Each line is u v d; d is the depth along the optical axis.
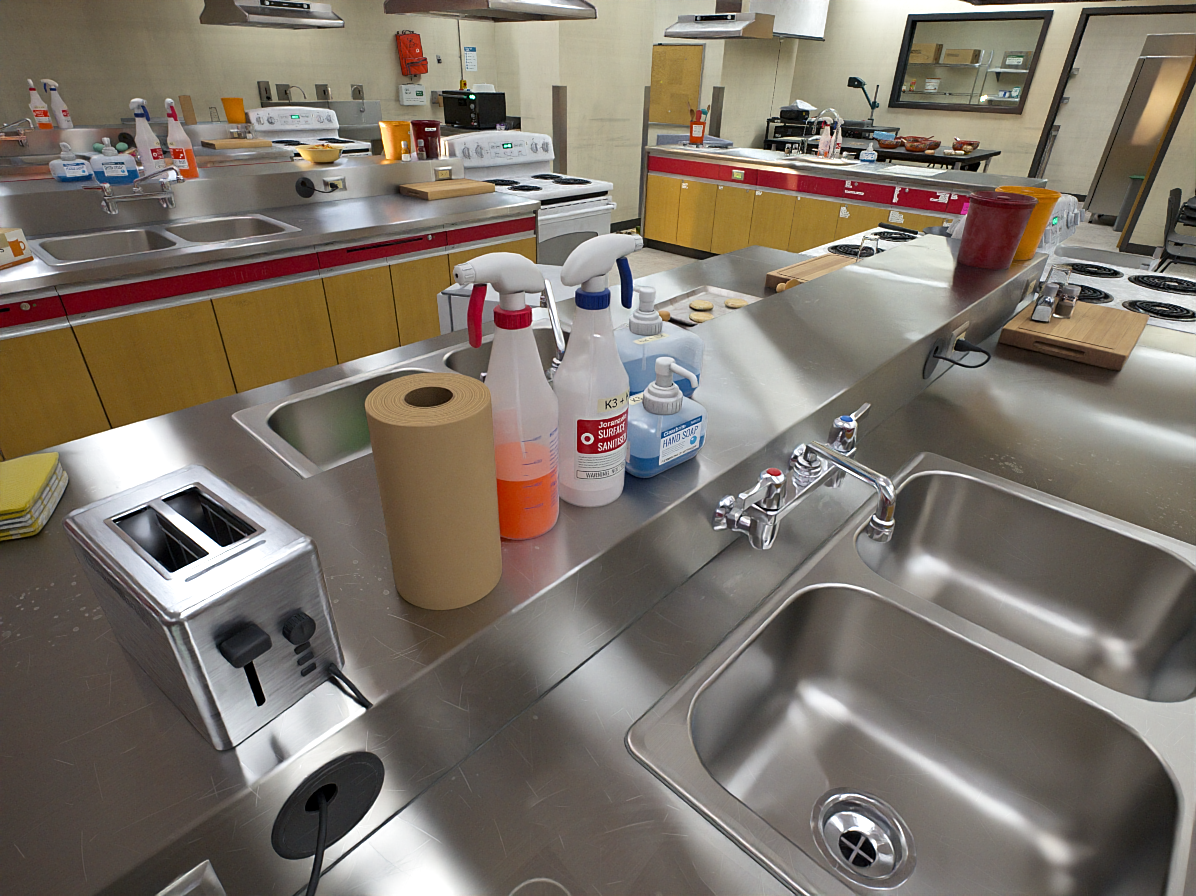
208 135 5.114
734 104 7.734
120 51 6.583
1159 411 1.368
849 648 0.908
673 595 0.851
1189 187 6.263
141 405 2.373
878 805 0.808
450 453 0.537
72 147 4.557
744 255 2.457
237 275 2.453
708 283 2.118
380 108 8.629
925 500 1.154
